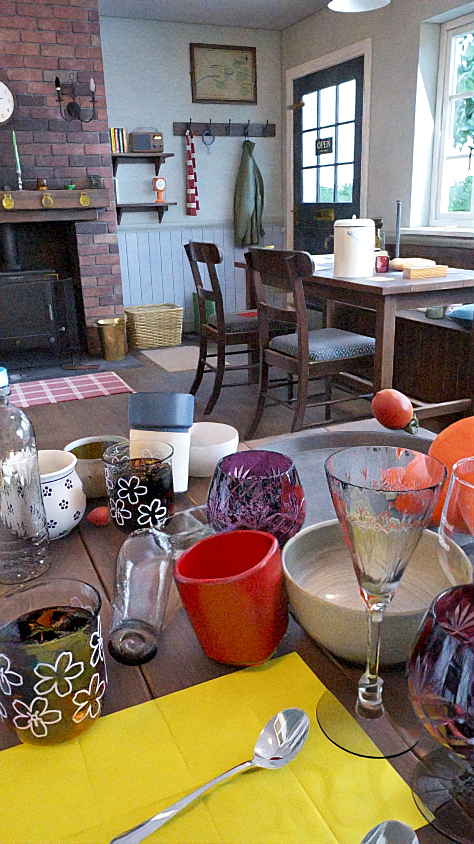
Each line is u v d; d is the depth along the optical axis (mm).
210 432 929
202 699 480
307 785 407
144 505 696
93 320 4882
